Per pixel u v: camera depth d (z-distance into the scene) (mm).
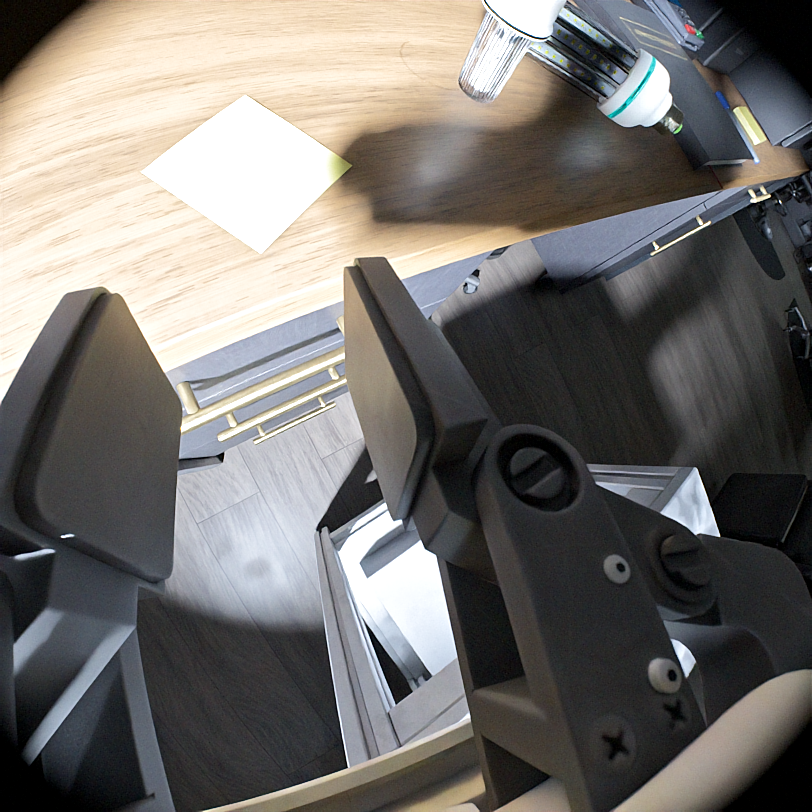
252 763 698
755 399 1654
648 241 766
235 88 148
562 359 1168
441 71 195
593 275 957
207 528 762
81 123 122
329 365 242
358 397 64
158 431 51
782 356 1897
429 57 194
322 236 153
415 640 635
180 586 722
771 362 1808
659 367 1353
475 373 1045
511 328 1113
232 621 747
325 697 784
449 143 186
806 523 944
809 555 893
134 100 131
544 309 1173
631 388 1271
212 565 753
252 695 731
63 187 118
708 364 1503
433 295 321
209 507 770
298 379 234
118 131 127
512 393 1079
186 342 134
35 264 112
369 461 907
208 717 689
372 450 60
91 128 123
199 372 210
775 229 2280
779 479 1151
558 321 1187
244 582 770
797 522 972
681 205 655
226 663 726
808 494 1039
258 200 145
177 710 670
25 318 109
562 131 225
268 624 772
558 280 1077
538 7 132
